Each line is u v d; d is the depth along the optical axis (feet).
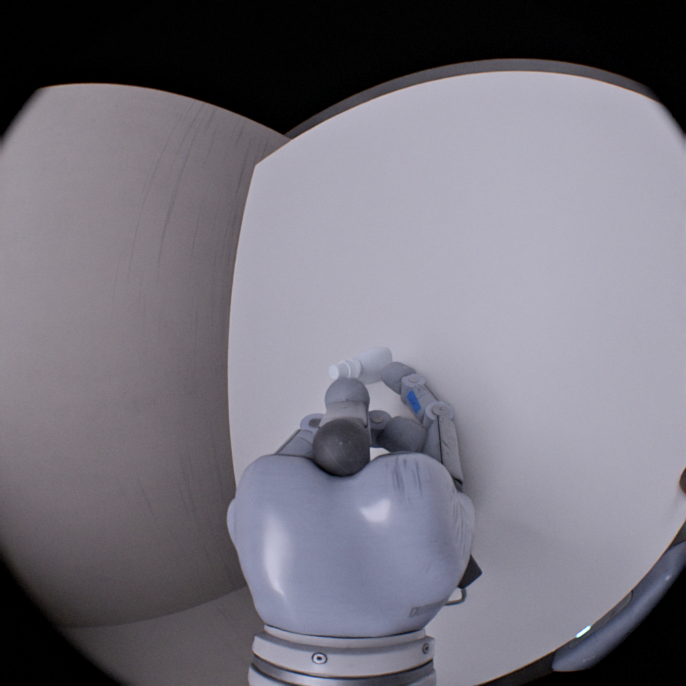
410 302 0.678
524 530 0.434
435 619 0.556
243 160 1.916
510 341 0.506
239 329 1.331
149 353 1.669
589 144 0.240
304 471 0.208
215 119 1.491
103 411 1.335
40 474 0.671
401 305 0.697
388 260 0.715
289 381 1.040
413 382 0.517
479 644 0.376
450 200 0.570
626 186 0.204
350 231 0.802
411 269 0.669
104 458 1.305
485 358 0.549
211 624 1.568
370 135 0.715
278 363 1.087
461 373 0.591
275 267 1.089
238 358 1.350
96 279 1.182
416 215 0.643
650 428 0.221
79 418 1.136
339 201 0.829
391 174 0.680
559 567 0.316
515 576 0.409
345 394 0.338
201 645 1.077
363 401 0.342
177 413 1.922
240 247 1.337
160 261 1.608
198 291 1.948
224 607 2.007
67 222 0.812
